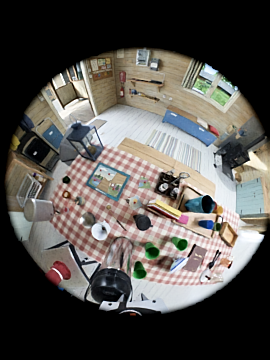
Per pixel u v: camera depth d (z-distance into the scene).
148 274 0.379
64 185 0.518
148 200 0.551
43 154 0.984
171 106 1.653
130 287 0.134
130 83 1.467
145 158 1.005
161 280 0.362
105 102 1.806
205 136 1.681
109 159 0.622
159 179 0.577
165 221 0.515
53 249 0.392
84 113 1.951
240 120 0.952
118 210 0.512
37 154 0.872
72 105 2.203
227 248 0.447
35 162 0.872
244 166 1.618
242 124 0.981
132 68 1.050
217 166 1.720
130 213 0.513
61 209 0.460
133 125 1.828
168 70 0.904
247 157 1.150
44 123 0.800
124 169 0.606
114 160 0.623
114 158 0.629
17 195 0.666
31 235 0.761
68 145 0.581
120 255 0.259
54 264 0.328
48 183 1.177
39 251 0.698
